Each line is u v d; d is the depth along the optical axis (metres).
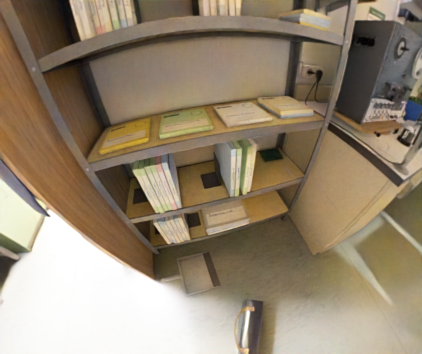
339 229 0.669
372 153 0.440
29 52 0.201
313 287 0.754
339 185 0.646
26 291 0.669
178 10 0.441
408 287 0.558
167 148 0.506
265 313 0.694
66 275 0.829
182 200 0.769
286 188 1.146
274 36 0.560
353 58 0.442
